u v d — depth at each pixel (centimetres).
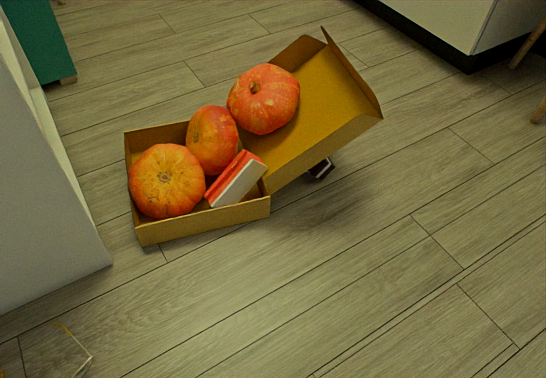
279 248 93.0
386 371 76.1
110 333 79.5
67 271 82.9
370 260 91.5
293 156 93.9
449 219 99.3
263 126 94.5
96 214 97.9
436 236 96.0
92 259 84.6
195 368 75.7
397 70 139.8
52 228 72.8
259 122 94.0
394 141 116.7
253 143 102.9
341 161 111.1
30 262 75.6
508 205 102.5
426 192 104.7
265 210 95.9
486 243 95.0
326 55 101.8
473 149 115.4
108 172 106.7
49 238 74.1
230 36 151.5
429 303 85.1
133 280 87.0
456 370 76.5
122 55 142.0
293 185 105.2
